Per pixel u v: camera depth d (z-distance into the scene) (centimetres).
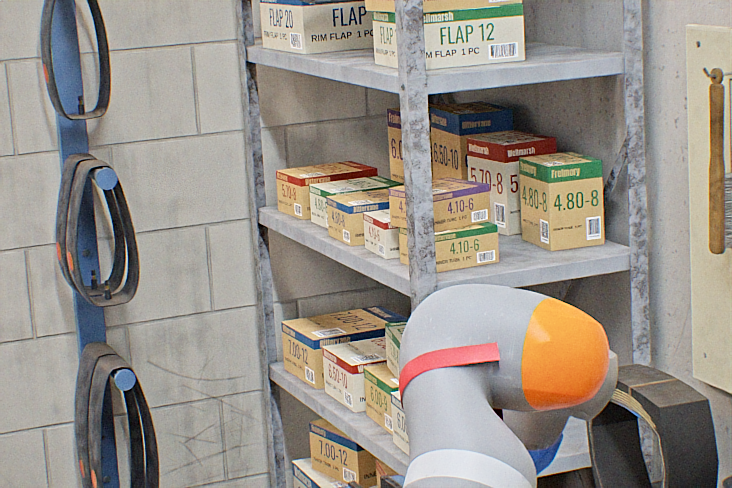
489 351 178.0
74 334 366.6
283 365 373.8
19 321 361.4
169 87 365.7
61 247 350.3
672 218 299.3
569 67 291.0
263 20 353.1
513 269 294.4
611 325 325.2
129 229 343.1
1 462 365.0
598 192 308.4
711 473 265.3
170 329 374.8
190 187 371.2
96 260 362.6
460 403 174.0
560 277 297.2
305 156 380.4
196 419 380.7
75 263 338.9
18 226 358.0
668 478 262.8
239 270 378.8
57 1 350.4
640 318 304.2
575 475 339.5
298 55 332.7
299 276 384.6
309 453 392.9
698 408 264.9
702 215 282.8
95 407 346.0
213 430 382.7
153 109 365.1
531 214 313.6
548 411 220.4
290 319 385.5
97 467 346.5
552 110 336.4
